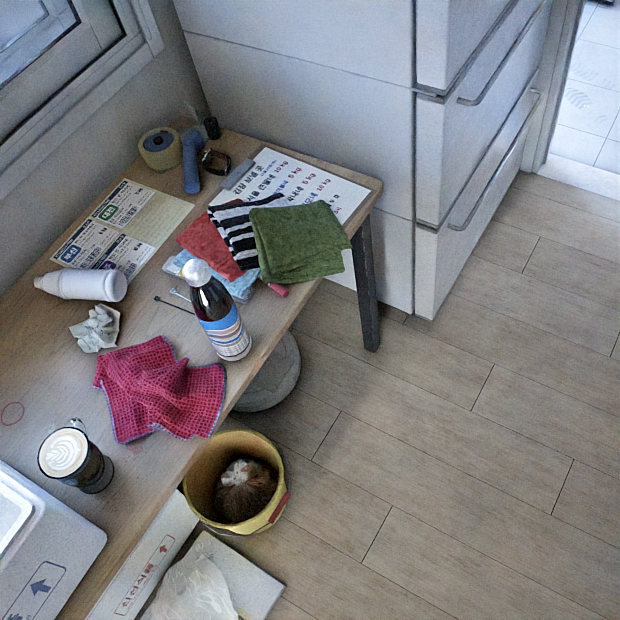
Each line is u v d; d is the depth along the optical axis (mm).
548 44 1815
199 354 1153
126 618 1545
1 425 1121
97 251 1325
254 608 1548
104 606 1418
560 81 1947
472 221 1847
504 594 1520
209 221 1262
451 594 1536
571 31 1784
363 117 1342
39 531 808
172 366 1122
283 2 1195
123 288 1234
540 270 2032
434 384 1858
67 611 926
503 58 1304
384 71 1204
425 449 1752
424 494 1683
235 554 1628
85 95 1292
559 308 1946
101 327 1171
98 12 1256
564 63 1885
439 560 1584
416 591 1550
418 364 1901
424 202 1465
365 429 1807
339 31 1181
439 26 1053
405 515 1659
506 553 1572
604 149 2293
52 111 1241
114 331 1204
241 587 1580
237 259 1197
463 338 1930
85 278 1201
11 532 784
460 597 1529
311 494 1722
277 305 1191
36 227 1325
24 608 838
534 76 1830
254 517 1498
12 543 783
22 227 1292
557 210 2160
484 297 2002
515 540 1587
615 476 1642
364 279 1586
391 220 1595
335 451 1782
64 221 1389
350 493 1710
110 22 1294
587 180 2214
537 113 2039
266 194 1352
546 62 1867
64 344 1204
